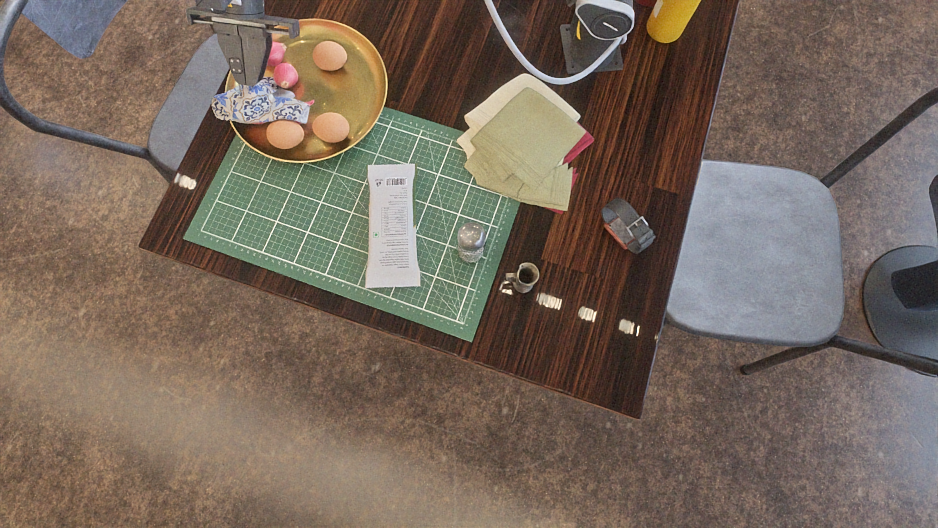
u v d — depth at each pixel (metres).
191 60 1.250
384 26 0.911
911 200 1.620
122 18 1.824
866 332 1.517
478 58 0.892
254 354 1.519
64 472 1.440
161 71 1.767
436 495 1.416
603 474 1.425
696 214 1.141
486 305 0.782
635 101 0.868
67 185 1.662
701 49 0.892
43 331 1.542
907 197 1.623
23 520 1.410
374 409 1.476
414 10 0.918
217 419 1.473
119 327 1.543
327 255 0.802
